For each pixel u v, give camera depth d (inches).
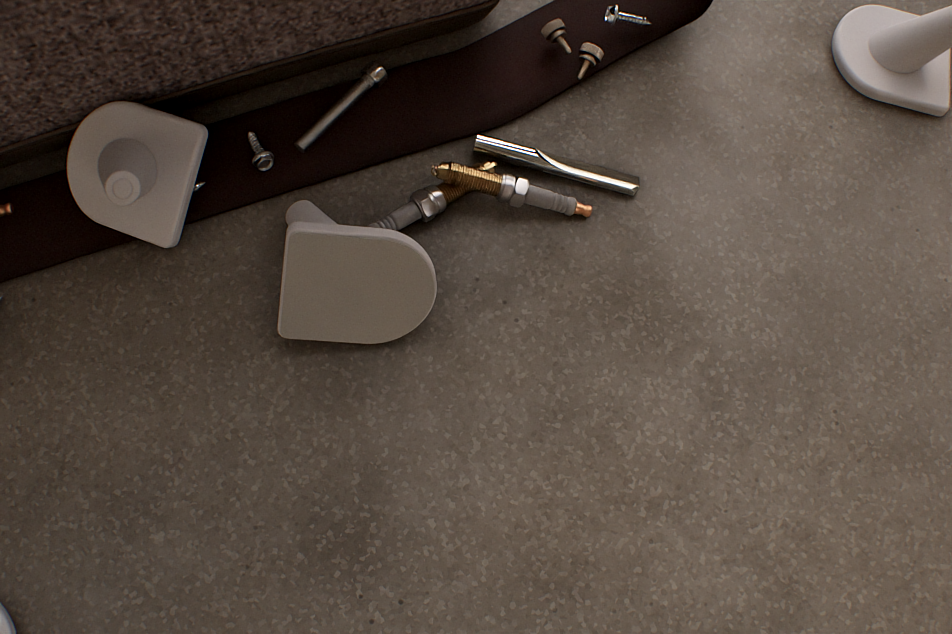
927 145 20.10
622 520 17.30
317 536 17.05
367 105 19.84
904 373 18.37
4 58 15.97
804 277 18.98
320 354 18.17
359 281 17.18
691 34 20.82
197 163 18.17
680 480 17.57
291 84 20.10
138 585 16.64
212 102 19.91
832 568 17.08
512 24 20.61
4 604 16.40
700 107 20.20
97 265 18.64
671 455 17.72
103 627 16.36
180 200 18.17
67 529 16.91
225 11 17.10
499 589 16.84
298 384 17.97
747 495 17.50
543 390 18.07
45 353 18.00
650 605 16.80
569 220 19.23
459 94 19.99
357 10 18.50
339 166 19.36
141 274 18.60
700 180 19.62
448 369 18.15
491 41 20.45
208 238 18.89
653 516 17.34
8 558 16.69
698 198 19.48
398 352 18.23
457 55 20.31
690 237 19.19
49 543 16.81
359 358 18.17
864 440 17.90
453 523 17.20
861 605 16.86
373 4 18.49
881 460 17.78
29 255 18.54
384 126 19.69
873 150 20.01
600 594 16.85
